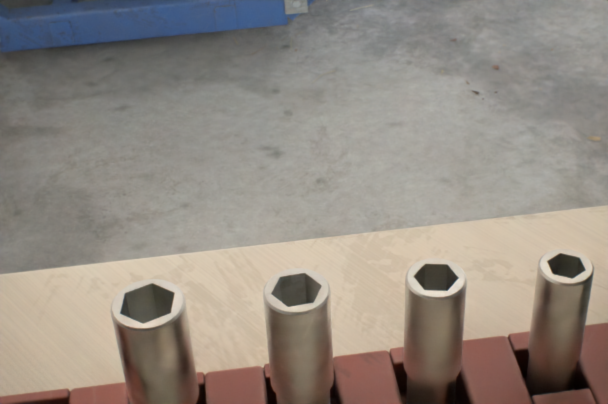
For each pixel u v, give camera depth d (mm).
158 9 2067
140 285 347
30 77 2102
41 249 1689
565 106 1955
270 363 361
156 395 350
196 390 363
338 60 2111
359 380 384
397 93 2009
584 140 1869
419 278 356
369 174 1813
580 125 1906
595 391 377
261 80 2063
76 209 1766
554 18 2213
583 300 355
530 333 375
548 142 1868
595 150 1845
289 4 2090
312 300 356
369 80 2049
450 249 472
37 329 442
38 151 1901
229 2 2078
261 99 2010
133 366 343
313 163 1844
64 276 467
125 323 334
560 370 374
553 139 1875
